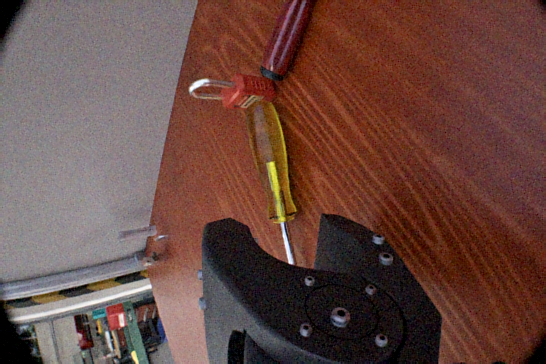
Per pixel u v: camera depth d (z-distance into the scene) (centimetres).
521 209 12.8
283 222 26.0
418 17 16.0
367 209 20.4
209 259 11.5
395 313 8.9
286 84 26.4
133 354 159.2
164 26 41.4
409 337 7.9
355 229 15.2
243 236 13.5
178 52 46.0
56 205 57.2
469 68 14.2
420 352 7.4
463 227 15.2
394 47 17.5
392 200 18.8
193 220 50.2
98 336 745.1
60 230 63.7
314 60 23.2
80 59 38.4
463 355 15.3
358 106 20.2
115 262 87.7
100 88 43.6
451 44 14.7
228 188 37.9
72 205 59.8
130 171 61.5
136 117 51.7
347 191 21.8
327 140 22.9
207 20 38.8
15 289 66.9
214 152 40.4
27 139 42.6
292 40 22.9
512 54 12.4
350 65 20.4
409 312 9.0
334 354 7.3
